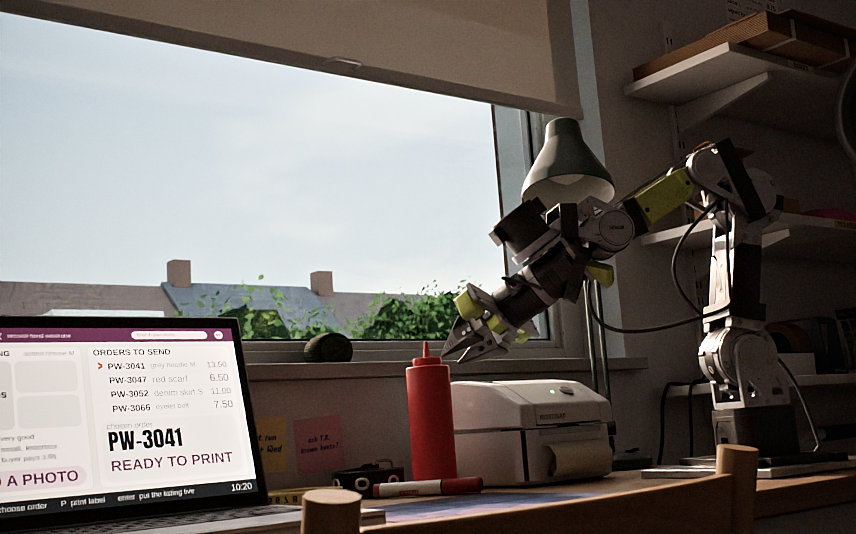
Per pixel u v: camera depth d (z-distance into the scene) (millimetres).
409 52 1616
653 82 1816
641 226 1166
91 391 926
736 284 1177
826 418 2106
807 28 1729
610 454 1244
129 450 919
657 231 1880
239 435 989
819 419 2089
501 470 1209
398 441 1433
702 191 1265
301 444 1336
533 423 1197
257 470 982
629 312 1789
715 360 1170
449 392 1207
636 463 1411
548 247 1141
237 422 995
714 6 2140
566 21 1869
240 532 723
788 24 1691
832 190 2294
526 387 1262
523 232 1145
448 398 1203
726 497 675
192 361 1000
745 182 1193
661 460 1767
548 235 1141
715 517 659
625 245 1150
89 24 1283
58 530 824
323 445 1356
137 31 1322
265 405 1315
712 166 1190
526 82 1771
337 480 1217
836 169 2323
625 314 1781
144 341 981
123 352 963
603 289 1812
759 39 1687
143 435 934
